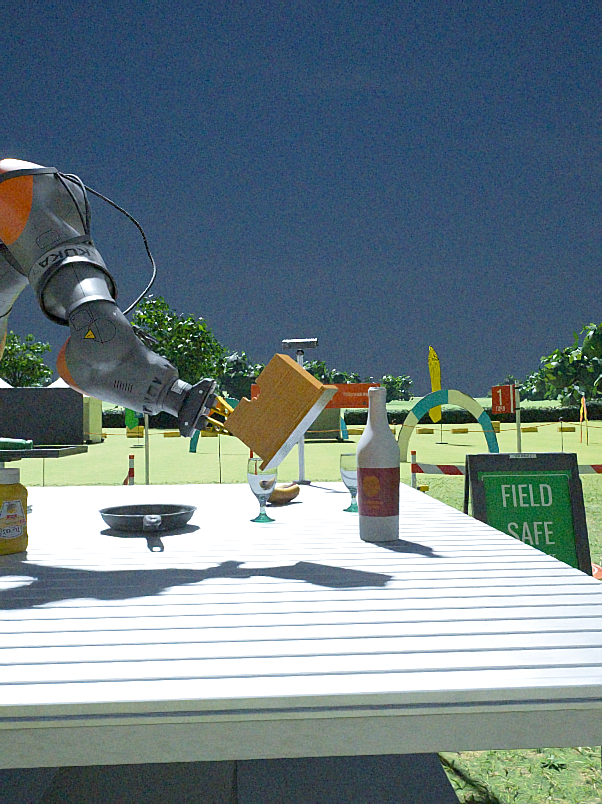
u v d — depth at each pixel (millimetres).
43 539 1356
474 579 981
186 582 984
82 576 1029
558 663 646
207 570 1060
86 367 1139
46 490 2308
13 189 1259
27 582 995
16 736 573
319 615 812
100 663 660
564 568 1052
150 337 1231
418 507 1765
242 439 1157
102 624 786
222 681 611
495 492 3071
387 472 1280
